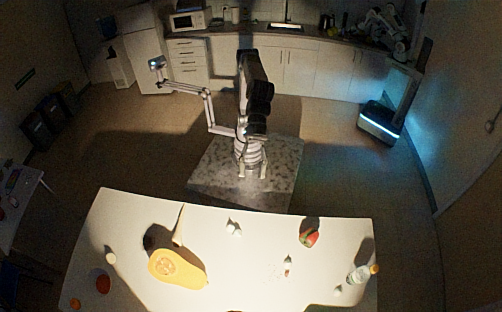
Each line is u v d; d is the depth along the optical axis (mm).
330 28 2090
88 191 1893
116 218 944
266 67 2522
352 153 2144
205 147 2248
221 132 1211
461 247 1041
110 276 744
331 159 2099
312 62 2363
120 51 2762
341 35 2111
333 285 731
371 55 2101
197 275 741
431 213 1594
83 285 688
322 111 2608
